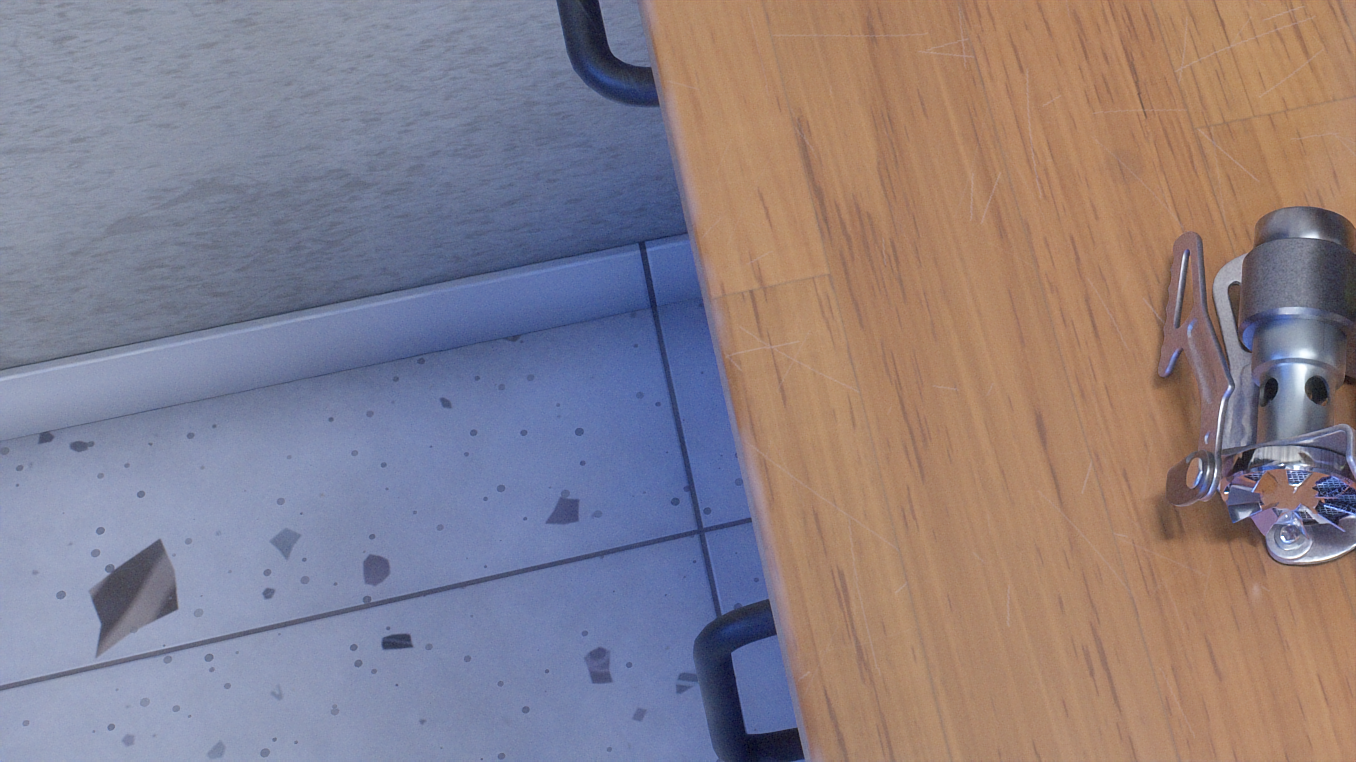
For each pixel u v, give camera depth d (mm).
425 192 1383
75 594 1427
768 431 541
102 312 1395
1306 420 521
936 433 544
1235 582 534
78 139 1259
